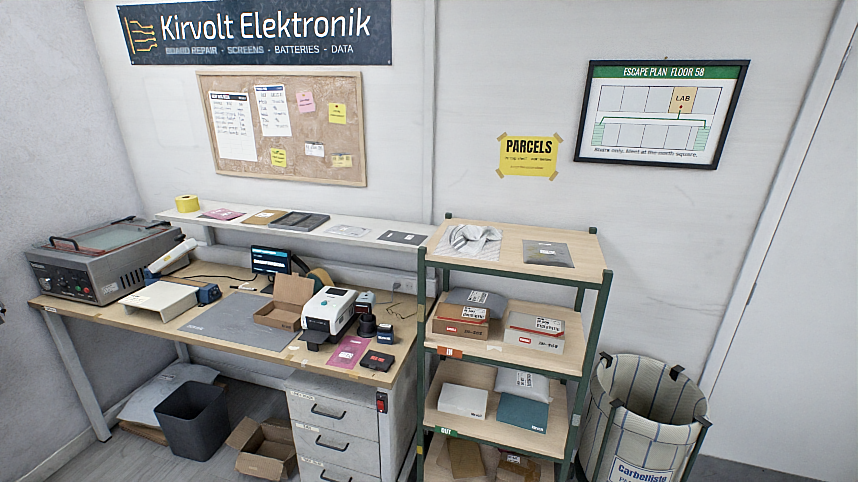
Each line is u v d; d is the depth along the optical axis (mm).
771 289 1368
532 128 1388
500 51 1324
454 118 1452
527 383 1623
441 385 1668
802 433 1533
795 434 1543
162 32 1656
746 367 1497
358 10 1400
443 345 1325
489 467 1720
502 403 1518
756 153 1229
